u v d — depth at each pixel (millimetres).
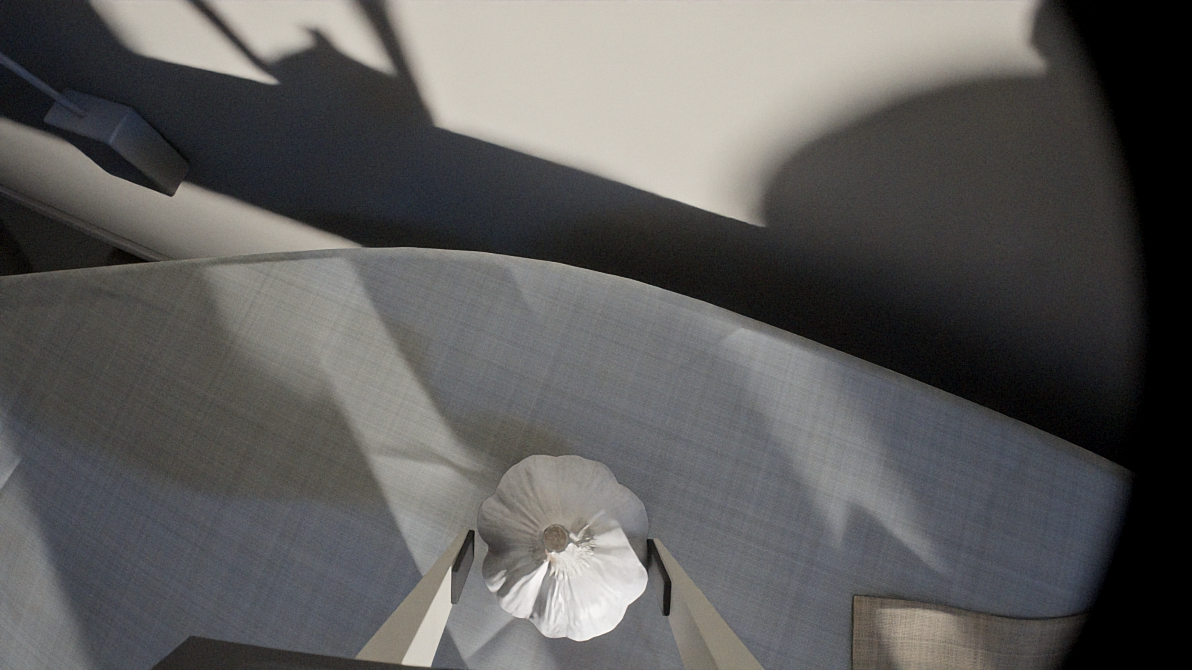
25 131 630
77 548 217
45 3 297
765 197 223
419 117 272
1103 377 221
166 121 412
